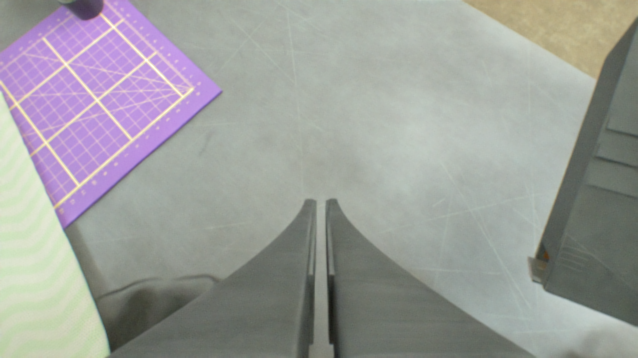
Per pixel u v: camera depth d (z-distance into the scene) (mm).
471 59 280
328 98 277
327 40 293
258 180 261
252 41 298
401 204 249
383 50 287
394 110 271
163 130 274
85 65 297
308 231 108
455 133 263
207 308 66
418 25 293
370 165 259
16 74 299
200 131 275
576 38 1306
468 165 255
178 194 261
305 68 287
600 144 86
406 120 268
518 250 235
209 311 65
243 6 309
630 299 84
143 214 258
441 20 293
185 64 291
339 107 274
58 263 242
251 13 306
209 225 253
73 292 233
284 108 277
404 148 261
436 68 280
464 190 250
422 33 290
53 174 269
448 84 275
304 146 267
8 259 248
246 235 249
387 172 257
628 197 84
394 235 243
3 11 326
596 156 87
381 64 284
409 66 282
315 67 286
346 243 98
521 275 231
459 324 61
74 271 240
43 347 226
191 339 57
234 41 299
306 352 68
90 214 261
